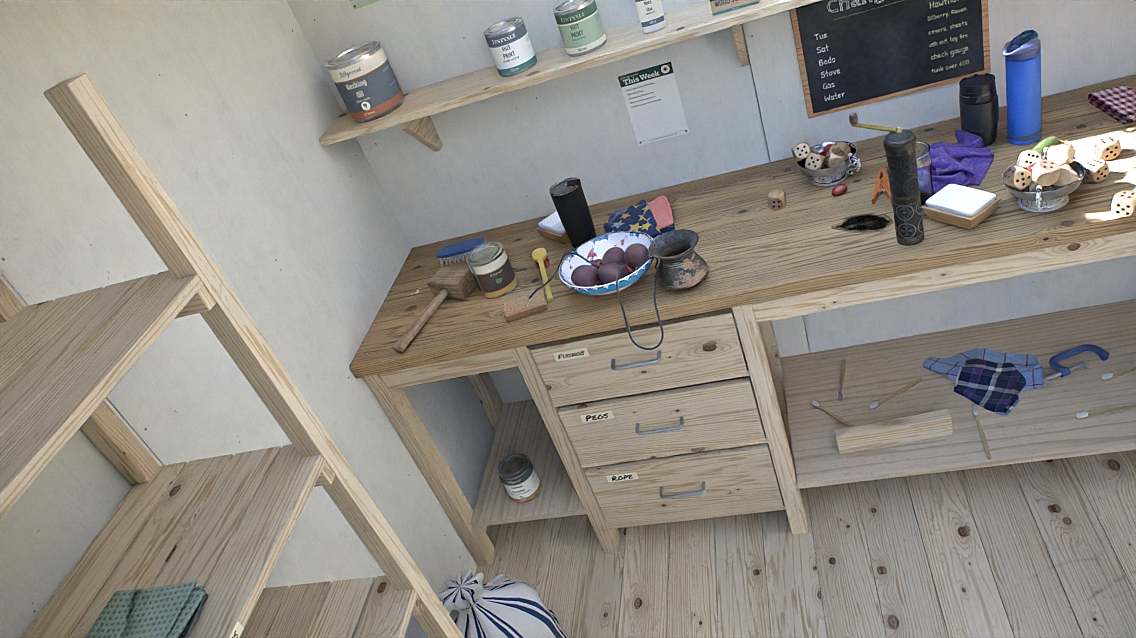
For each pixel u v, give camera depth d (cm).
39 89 141.8
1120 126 187.1
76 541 132.3
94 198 148.5
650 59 217.6
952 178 188.2
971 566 210.3
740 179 227.3
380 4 218.8
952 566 212.0
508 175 244.2
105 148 102.5
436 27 220.4
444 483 245.2
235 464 137.8
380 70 215.7
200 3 187.1
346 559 200.0
